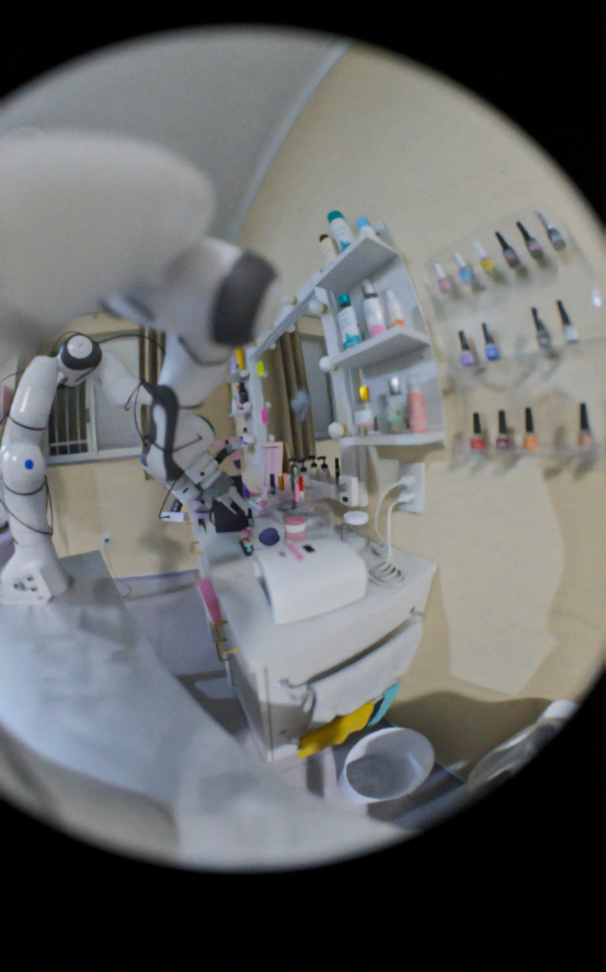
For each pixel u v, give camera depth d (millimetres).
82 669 214
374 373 539
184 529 1828
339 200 454
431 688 281
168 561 1784
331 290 556
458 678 224
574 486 110
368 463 614
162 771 78
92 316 1587
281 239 835
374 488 595
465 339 272
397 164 216
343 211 463
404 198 269
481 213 133
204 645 1001
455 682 226
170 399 359
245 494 1303
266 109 321
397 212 310
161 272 151
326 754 308
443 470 387
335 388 642
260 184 849
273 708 270
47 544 436
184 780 70
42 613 324
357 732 369
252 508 1094
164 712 170
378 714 300
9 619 263
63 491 1542
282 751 285
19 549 377
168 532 1791
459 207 167
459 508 346
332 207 494
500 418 234
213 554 641
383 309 407
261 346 1148
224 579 502
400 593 338
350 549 415
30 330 56
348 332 504
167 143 501
